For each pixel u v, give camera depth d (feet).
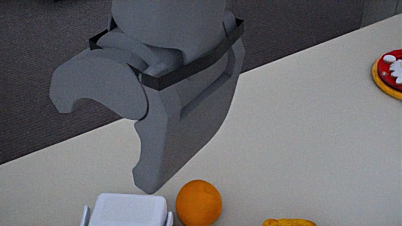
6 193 2.133
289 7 7.051
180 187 2.125
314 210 2.032
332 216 2.012
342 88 2.473
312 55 2.637
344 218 2.004
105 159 2.235
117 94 1.125
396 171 2.143
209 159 2.216
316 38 6.599
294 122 2.340
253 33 6.706
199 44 1.060
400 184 2.100
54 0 7.281
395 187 2.091
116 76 1.093
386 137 2.265
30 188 2.146
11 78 6.287
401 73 2.450
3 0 7.380
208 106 1.219
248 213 2.033
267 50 6.476
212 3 1.006
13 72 6.357
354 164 2.174
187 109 1.156
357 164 2.173
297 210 2.035
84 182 2.157
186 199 1.902
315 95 2.448
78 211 2.064
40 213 2.064
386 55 2.541
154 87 1.038
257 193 2.093
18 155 5.485
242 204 2.061
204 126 1.265
